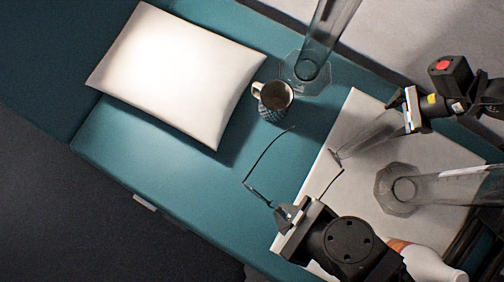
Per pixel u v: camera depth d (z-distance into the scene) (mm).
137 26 748
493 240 693
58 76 756
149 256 1209
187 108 697
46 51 748
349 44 883
